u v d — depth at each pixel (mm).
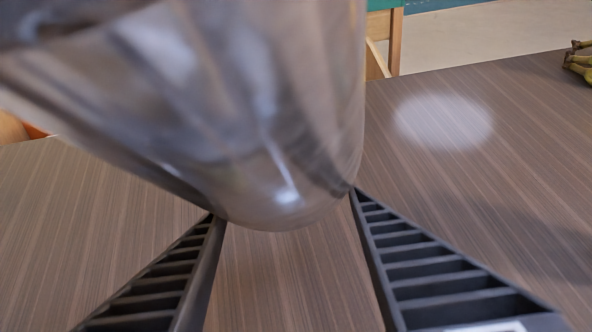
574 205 455
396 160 539
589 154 515
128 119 62
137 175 101
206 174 93
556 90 630
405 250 147
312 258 433
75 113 59
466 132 570
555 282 386
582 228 430
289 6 56
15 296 427
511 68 691
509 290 118
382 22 2181
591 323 353
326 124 101
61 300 419
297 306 392
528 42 2569
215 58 55
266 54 61
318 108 90
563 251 411
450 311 119
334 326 374
